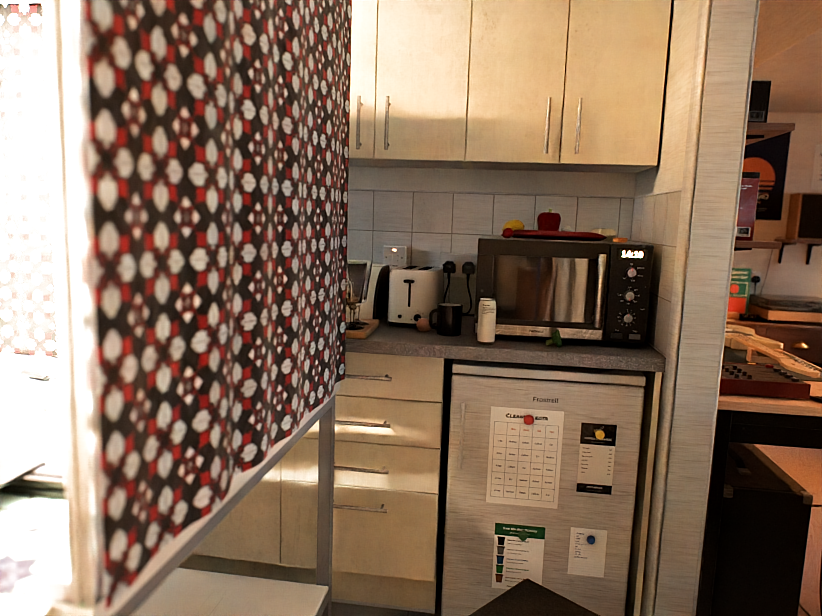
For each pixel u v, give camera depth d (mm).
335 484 1964
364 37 2021
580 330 1877
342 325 1696
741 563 1959
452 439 1867
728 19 1538
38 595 724
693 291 1633
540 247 1863
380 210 2413
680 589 1741
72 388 676
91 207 663
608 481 1819
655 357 1749
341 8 1489
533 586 1673
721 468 1870
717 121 1572
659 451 1736
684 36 1764
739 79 1553
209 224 885
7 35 1764
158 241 778
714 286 1624
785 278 4266
